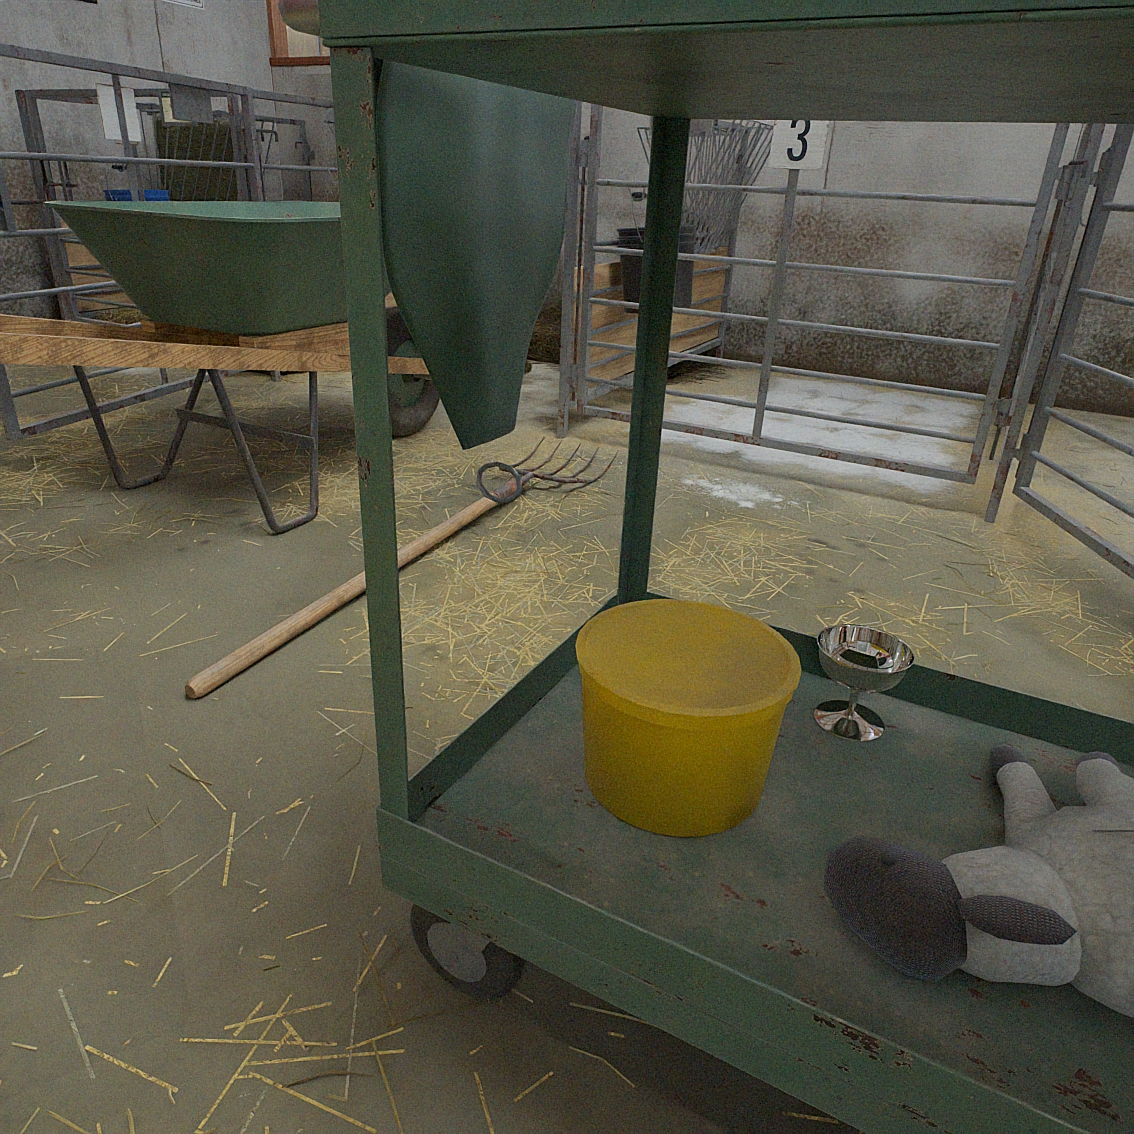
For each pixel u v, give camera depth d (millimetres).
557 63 485
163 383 2518
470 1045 767
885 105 632
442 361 708
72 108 3611
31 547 1698
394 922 889
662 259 911
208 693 1258
